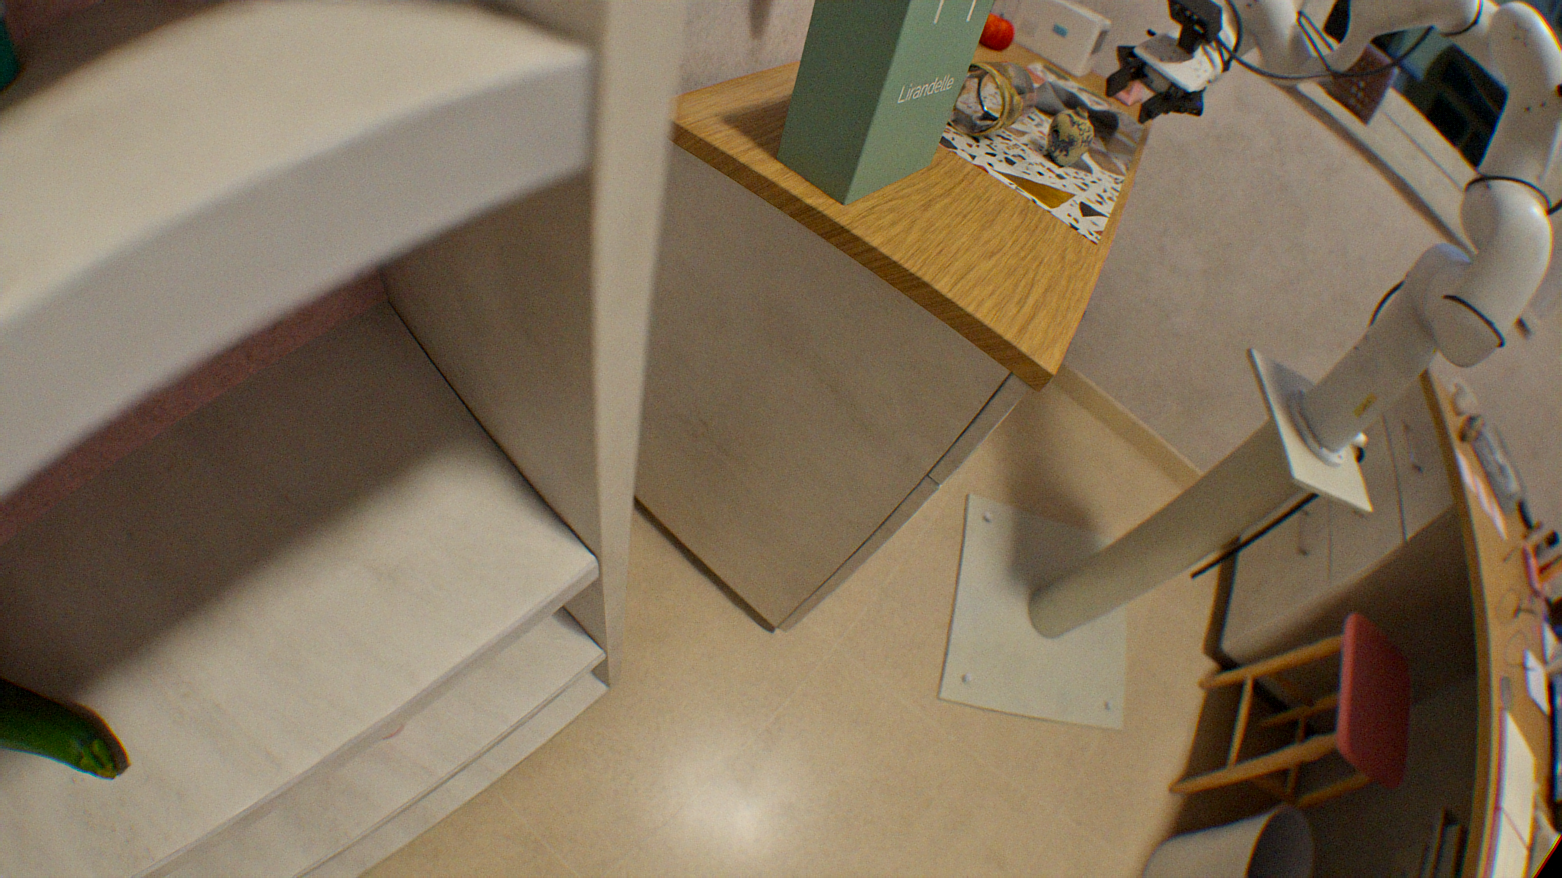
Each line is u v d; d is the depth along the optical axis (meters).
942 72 0.410
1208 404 1.126
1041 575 1.044
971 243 0.435
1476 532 0.306
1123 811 0.677
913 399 0.457
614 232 0.145
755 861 0.652
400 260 0.319
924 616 0.983
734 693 0.856
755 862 0.651
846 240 0.427
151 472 0.273
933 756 0.791
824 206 0.435
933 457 0.469
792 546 0.714
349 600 0.262
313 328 0.372
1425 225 0.559
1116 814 0.675
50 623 0.177
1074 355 1.382
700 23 0.510
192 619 0.223
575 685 0.748
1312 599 0.653
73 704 0.153
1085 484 1.233
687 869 0.634
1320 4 0.655
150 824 0.131
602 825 0.670
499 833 0.630
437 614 0.269
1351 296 0.751
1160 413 1.243
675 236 0.579
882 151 0.425
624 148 0.129
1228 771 0.584
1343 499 0.408
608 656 0.542
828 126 0.416
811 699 0.859
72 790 0.117
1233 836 0.452
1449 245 0.286
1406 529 0.483
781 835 0.686
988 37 0.846
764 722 0.825
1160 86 0.550
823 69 0.396
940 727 0.829
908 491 0.511
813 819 0.708
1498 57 0.158
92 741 0.134
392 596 0.270
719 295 0.574
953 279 0.399
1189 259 1.045
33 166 0.065
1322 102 0.662
